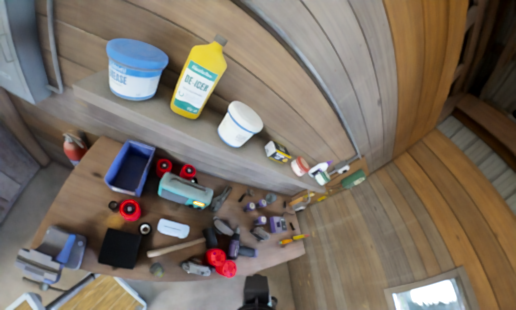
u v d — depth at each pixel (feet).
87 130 1.315
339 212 4.585
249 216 2.648
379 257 2.541
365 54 0.993
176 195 1.584
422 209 2.008
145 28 0.692
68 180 0.805
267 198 3.209
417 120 1.863
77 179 0.911
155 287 2.045
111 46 0.435
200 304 2.362
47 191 1.195
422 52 0.730
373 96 1.450
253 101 1.502
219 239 1.918
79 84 0.461
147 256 1.100
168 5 0.603
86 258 0.583
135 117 0.786
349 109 1.654
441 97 1.228
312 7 0.708
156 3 0.558
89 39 0.525
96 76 0.596
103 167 1.274
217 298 2.752
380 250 2.630
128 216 1.091
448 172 1.538
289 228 3.190
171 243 1.414
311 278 4.049
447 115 1.805
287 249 2.655
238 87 1.344
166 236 1.431
